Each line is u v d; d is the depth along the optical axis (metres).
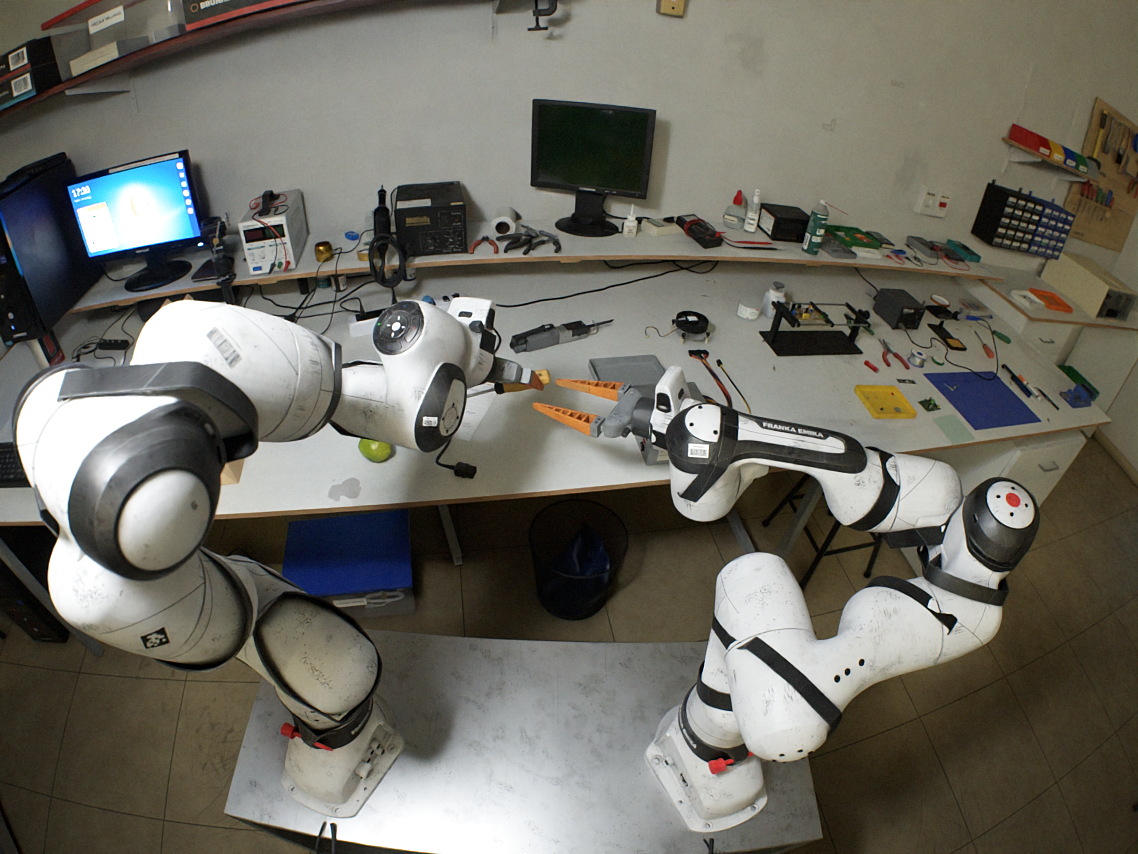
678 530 1.938
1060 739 1.202
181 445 0.290
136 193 1.174
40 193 1.026
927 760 1.250
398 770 0.740
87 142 1.210
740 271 1.812
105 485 0.246
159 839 0.997
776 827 0.676
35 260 1.047
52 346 1.243
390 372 0.614
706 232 1.567
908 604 0.518
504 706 0.835
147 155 1.305
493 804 0.711
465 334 0.688
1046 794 1.071
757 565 0.609
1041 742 1.213
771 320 1.552
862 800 1.188
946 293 1.875
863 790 1.210
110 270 1.444
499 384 0.948
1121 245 2.025
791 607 0.560
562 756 0.774
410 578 1.524
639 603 1.705
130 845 0.958
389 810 0.690
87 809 0.993
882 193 1.786
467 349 0.691
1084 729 1.203
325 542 1.599
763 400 1.248
